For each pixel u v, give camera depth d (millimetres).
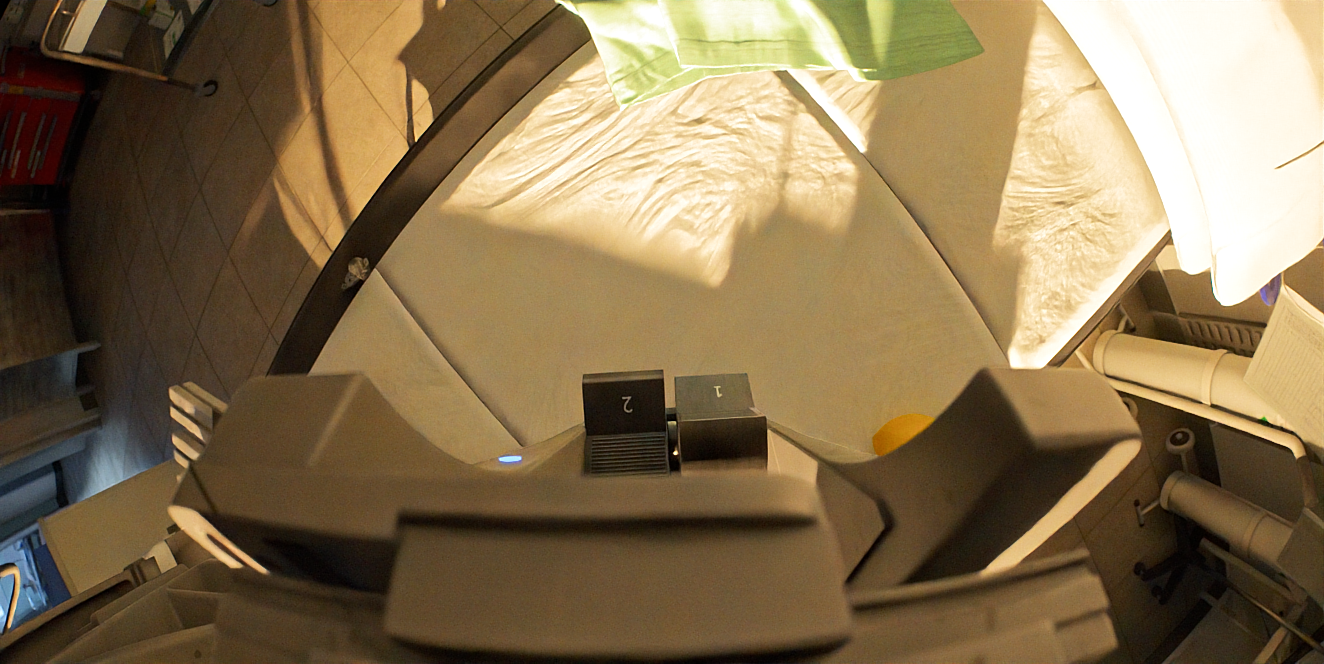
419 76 914
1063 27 315
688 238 358
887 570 65
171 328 964
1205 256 362
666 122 335
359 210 984
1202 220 323
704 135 340
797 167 350
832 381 390
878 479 67
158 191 819
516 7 895
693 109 334
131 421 1010
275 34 778
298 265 995
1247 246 242
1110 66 292
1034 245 373
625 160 340
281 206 944
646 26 306
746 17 310
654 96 328
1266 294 456
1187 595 1509
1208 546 1305
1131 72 275
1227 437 1095
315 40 821
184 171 831
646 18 301
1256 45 133
